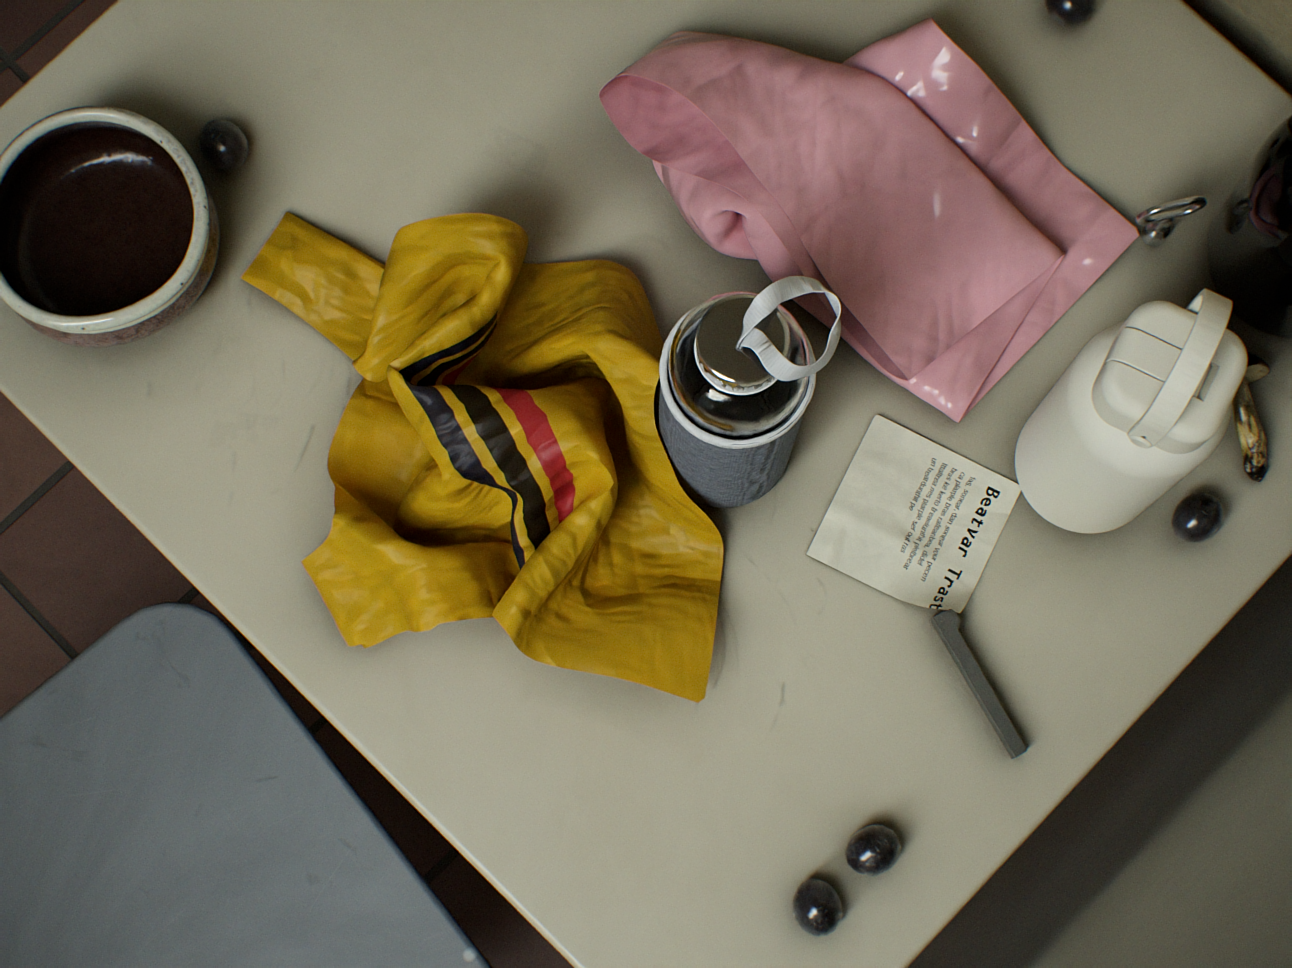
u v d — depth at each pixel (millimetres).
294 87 1231
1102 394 986
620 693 1165
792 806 1154
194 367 1198
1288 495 1188
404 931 1418
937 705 1165
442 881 1871
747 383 973
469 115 1228
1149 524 1185
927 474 1189
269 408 1194
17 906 1420
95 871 1424
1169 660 1170
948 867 1148
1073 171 1224
